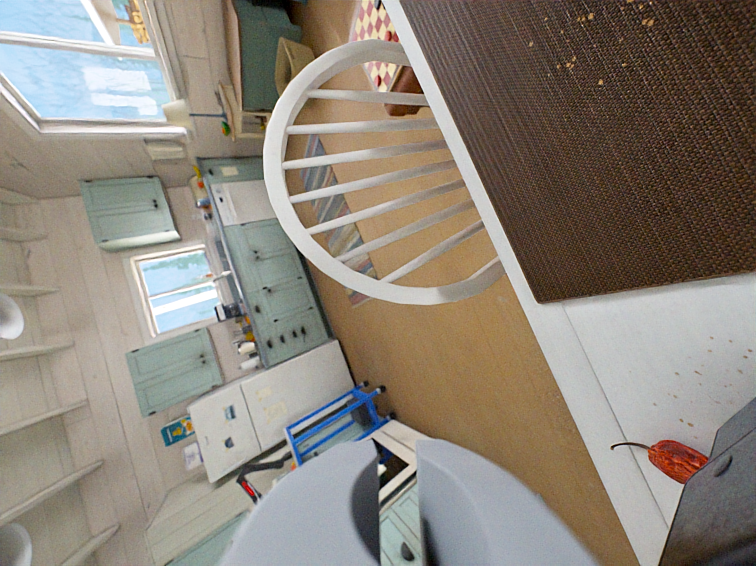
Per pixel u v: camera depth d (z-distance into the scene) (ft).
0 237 8.667
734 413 0.515
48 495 7.135
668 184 0.501
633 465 0.691
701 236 0.483
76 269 9.617
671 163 0.491
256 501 6.439
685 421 0.579
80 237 9.918
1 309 5.476
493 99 0.727
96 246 10.050
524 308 0.830
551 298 0.744
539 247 0.732
